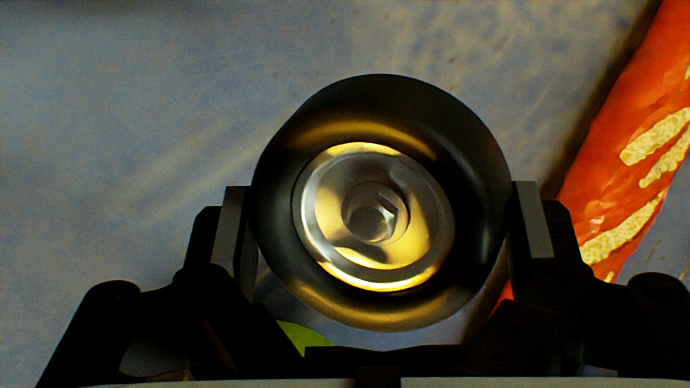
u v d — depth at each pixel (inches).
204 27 14.33
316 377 8.51
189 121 14.82
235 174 15.50
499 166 10.85
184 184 15.20
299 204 11.19
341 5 15.10
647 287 9.75
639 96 17.26
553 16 16.84
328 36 15.22
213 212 11.49
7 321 14.88
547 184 18.30
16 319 14.93
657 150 17.56
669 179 17.91
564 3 16.82
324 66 15.40
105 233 14.98
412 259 11.21
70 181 14.42
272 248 11.26
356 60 15.59
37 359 15.35
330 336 17.59
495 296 18.88
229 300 9.88
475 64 16.56
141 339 10.02
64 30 13.52
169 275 15.73
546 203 11.40
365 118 10.38
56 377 9.09
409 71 16.08
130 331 9.74
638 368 9.97
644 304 9.61
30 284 14.80
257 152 15.51
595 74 17.73
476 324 18.97
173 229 15.43
